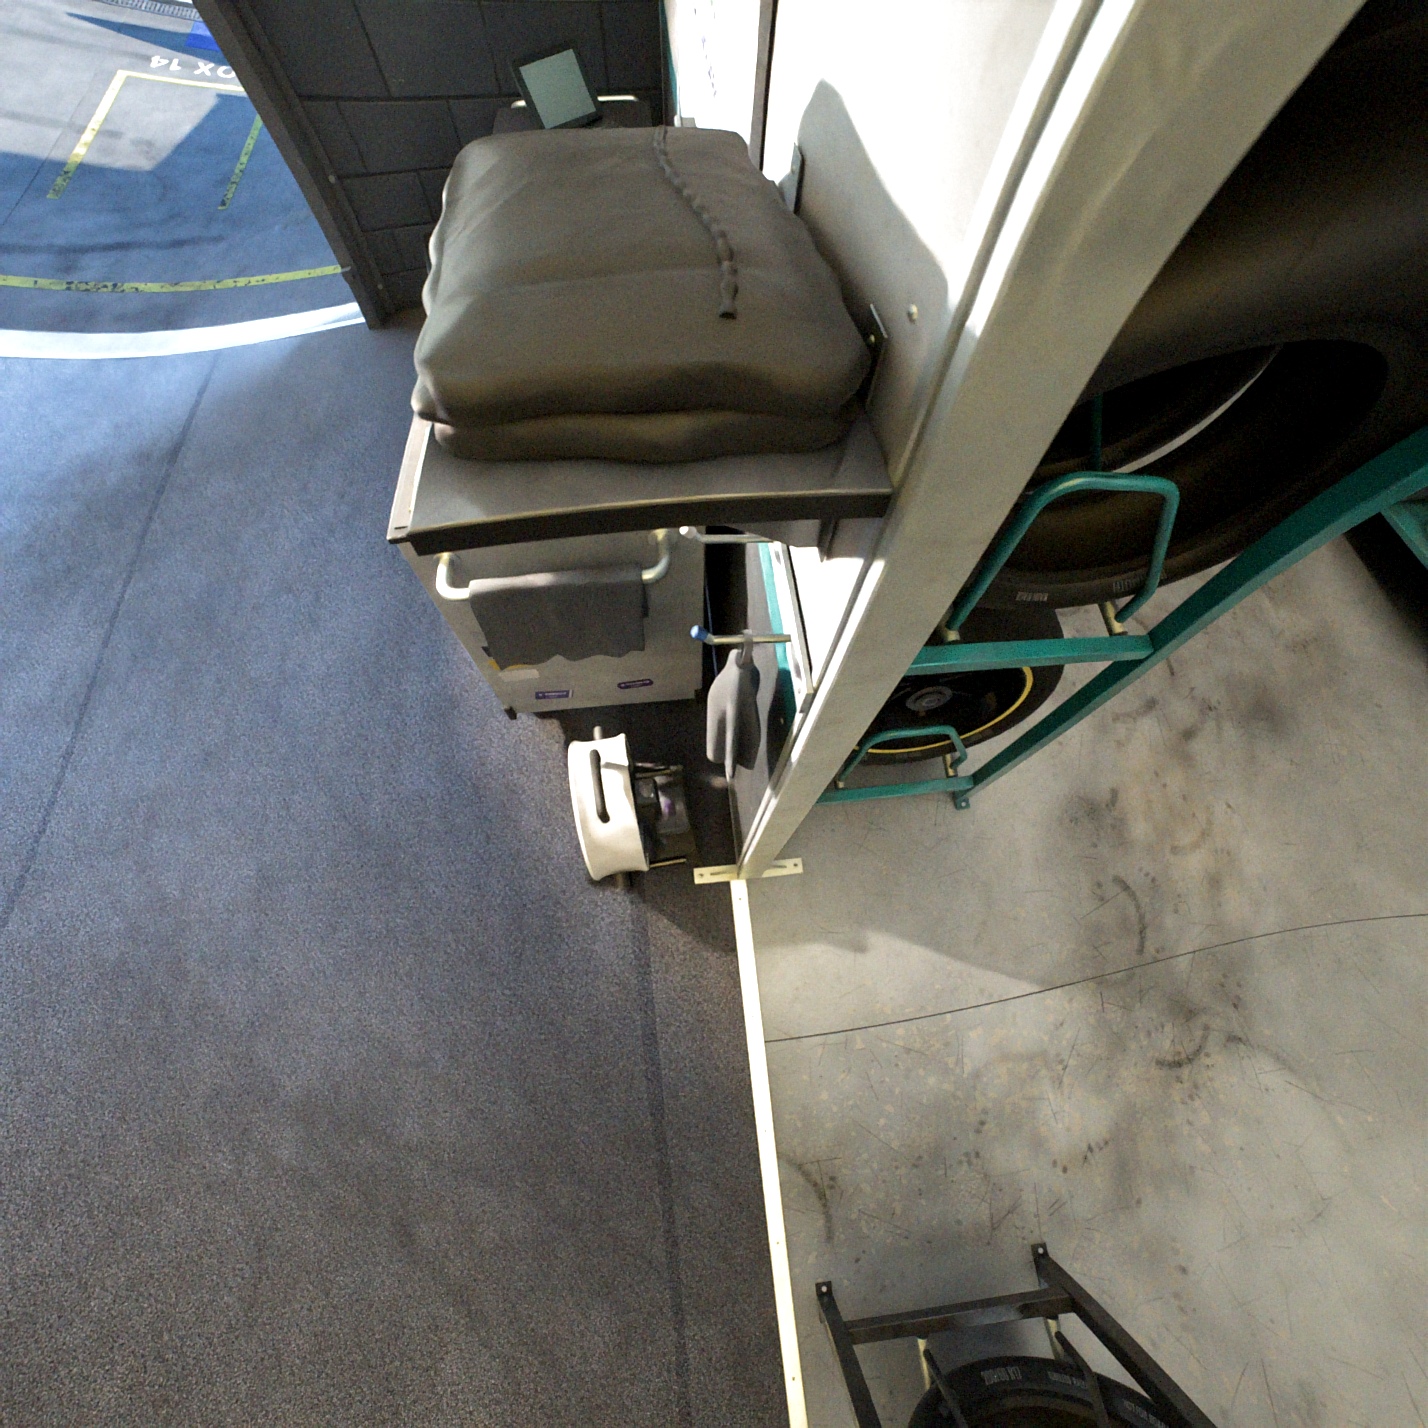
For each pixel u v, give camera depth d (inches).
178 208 116.56
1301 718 72.10
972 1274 49.63
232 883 62.52
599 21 67.58
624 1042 58.36
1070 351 8.41
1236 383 27.60
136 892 61.55
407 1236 50.13
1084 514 36.50
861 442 13.33
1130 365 16.28
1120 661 38.04
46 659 73.04
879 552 14.36
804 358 10.97
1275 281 14.13
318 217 79.55
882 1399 46.22
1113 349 16.02
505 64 70.07
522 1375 46.42
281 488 84.15
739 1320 48.22
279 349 97.72
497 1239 50.41
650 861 64.39
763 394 11.31
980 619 42.63
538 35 68.13
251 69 66.47
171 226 113.93
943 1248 50.52
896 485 12.90
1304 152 13.71
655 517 12.98
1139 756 69.82
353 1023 57.73
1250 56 5.44
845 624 18.51
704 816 66.92
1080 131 5.69
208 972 58.66
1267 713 72.29
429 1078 56.13
